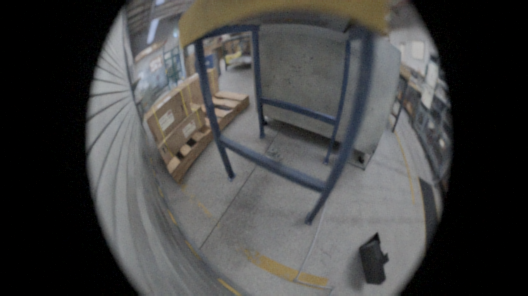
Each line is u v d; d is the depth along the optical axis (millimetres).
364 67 162
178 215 614
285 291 334
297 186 809
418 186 389
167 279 82
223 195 777
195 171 909
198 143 988
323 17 261
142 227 145
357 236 469
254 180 860
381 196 590
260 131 1123
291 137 1141
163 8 1471
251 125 1292
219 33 452
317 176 845
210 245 519
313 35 584
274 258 493
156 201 449
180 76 4165
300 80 816
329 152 849
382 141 1008
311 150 1020
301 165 925
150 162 851
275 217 672
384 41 291
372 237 399
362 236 452
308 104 883
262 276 413
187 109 938
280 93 960
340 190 737
